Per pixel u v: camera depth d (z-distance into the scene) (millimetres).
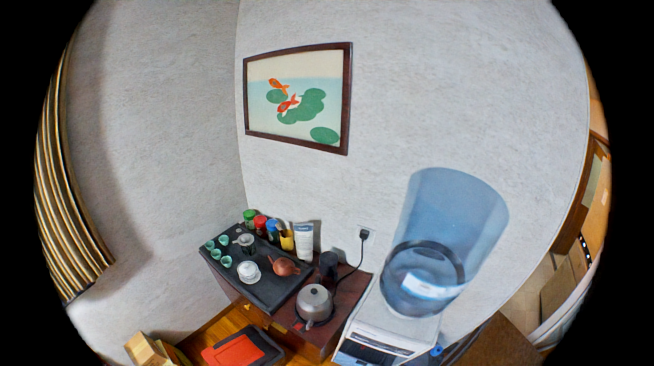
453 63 398
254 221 1043
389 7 413
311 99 696
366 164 688
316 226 949
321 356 693
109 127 388
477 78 373
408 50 457
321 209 887
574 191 192
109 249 422
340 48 548
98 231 371
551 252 1165
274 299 694
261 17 657
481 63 343
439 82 449
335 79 616
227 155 1012
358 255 873
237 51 810
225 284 894
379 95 570
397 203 675
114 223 465
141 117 526
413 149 576
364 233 763
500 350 373
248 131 937
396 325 451
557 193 268
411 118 543
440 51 404
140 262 593
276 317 641
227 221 1115
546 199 310
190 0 445
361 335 497
